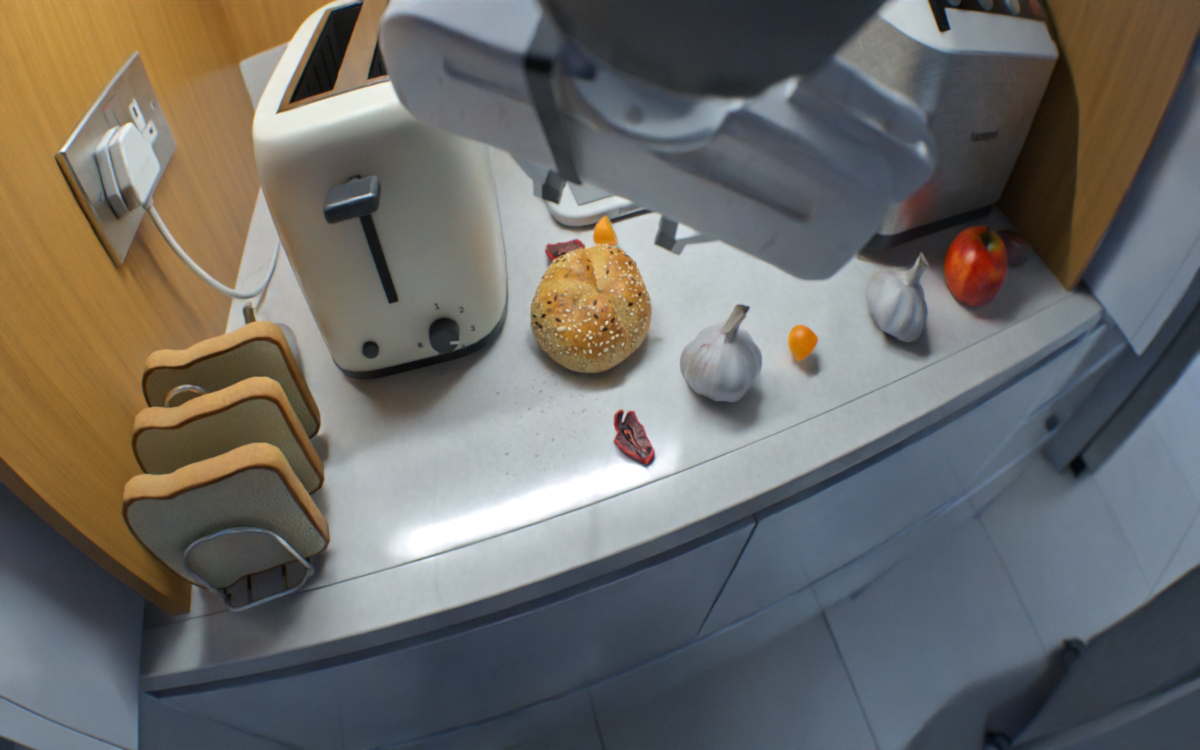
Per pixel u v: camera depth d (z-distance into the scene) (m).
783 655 1.095
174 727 0.361
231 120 0.500
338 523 0.335
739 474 0.354
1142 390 0.981
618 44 0.102
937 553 1.199
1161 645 0.550
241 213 0.509
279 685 0.336
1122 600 1.028
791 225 0.183
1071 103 0.393
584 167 0.200
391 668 0.369
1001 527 1.218
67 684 0.186
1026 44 0.342
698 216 0.202
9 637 0.151
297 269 0.321
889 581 1.171
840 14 0.077
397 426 0.380
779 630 0.955
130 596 0.272
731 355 0.355
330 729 0.466
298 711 0.395
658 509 0.342
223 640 0.283
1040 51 0.348
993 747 0.864
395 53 0.159
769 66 0.092
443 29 0.140
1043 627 1.042
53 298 0.206
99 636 0.228
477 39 0.141
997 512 1.245
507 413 0.385
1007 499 1.263
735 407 0.384
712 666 0.956
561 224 0.504
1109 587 1.060
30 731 0.144
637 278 0.408
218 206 0.453
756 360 0.363
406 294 0.350
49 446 0.189
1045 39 0.352
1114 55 0.323
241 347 0.285
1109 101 0.345
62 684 0.182
